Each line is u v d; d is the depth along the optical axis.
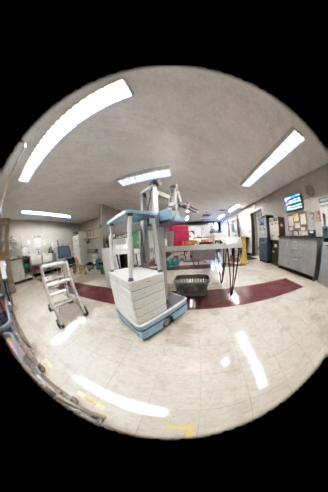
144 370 0.525
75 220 4.612
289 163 0.919
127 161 1.603
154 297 0.950
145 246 1.285
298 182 1.238
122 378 0.417
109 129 0.745
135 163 1.716
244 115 0.443
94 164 1.397
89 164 1.340
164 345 0.806
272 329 0.654
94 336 0.811
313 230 1.105
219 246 1.368
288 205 1.914
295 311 0.686
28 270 2.142
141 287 0.855
